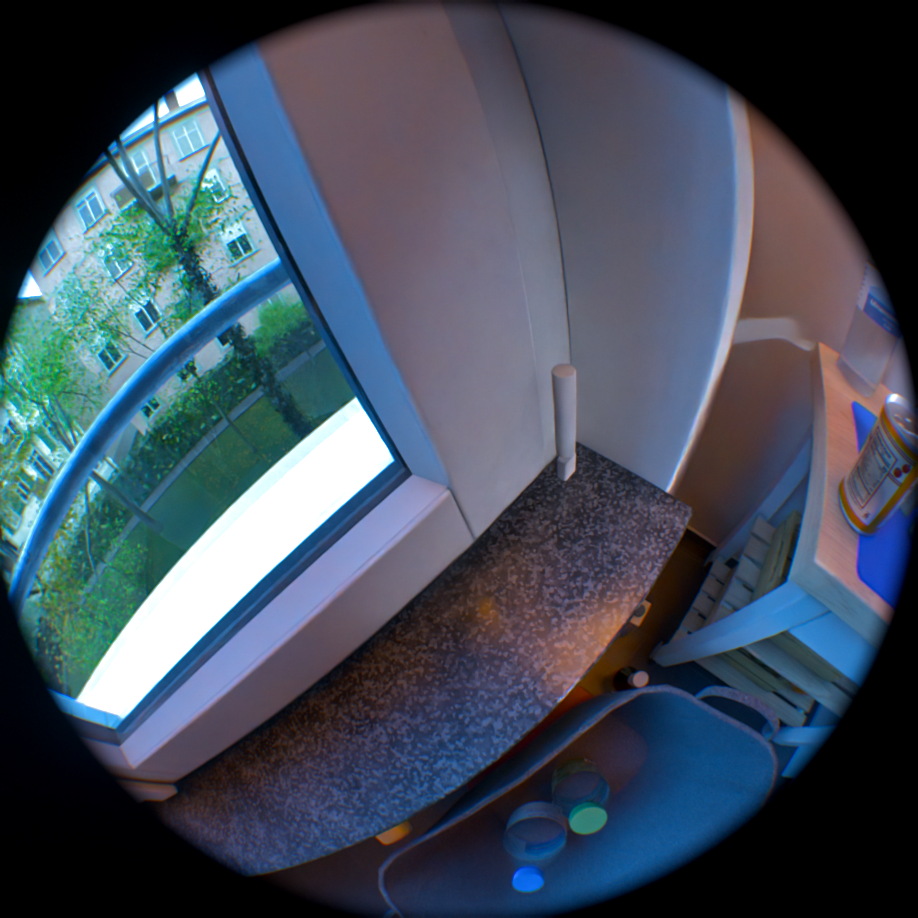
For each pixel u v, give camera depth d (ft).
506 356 0.580
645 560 0.774
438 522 0.686
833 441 0.572
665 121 0.227
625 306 0.607
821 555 0.431
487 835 0.925
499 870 0.642
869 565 0.304
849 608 0.328
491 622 0.797
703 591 2.121
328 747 0.628
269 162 0.211
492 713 0.636
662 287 0.501
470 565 0.920
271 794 0.507
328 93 0.165
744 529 1.858
